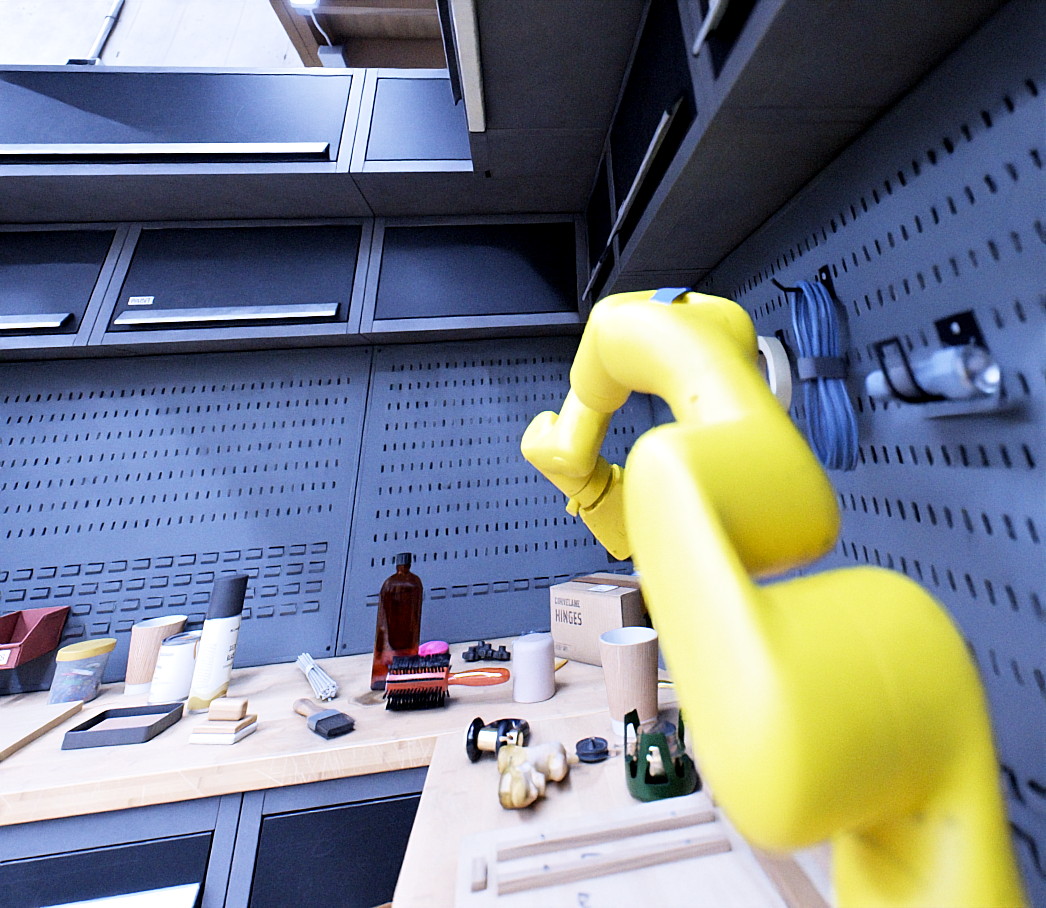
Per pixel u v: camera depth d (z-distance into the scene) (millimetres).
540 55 1078
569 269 1715
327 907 853
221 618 1171
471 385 1694
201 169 1416
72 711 1130
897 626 326
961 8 491
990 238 496
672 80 794
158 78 1532
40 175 1364
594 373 714
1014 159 473
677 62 770
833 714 283
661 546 361
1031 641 454
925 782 293
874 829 307
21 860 844
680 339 520
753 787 272
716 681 301
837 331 700
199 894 846
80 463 1494
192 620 1361
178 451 1531
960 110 531
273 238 1662
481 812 736
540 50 1064
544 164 1492
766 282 939
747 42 533
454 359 1725
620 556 891
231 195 1536
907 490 599
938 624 336
